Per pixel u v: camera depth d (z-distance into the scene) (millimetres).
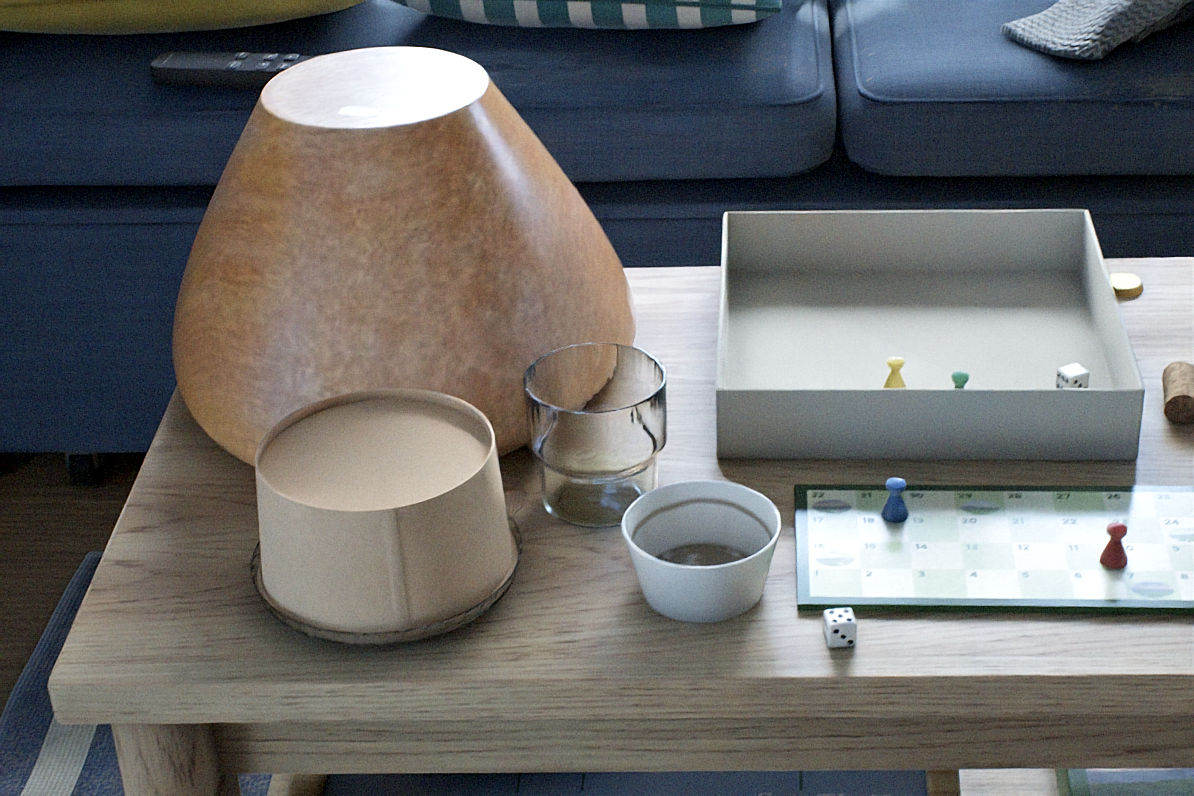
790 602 1147
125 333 2008
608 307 1330
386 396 1198
